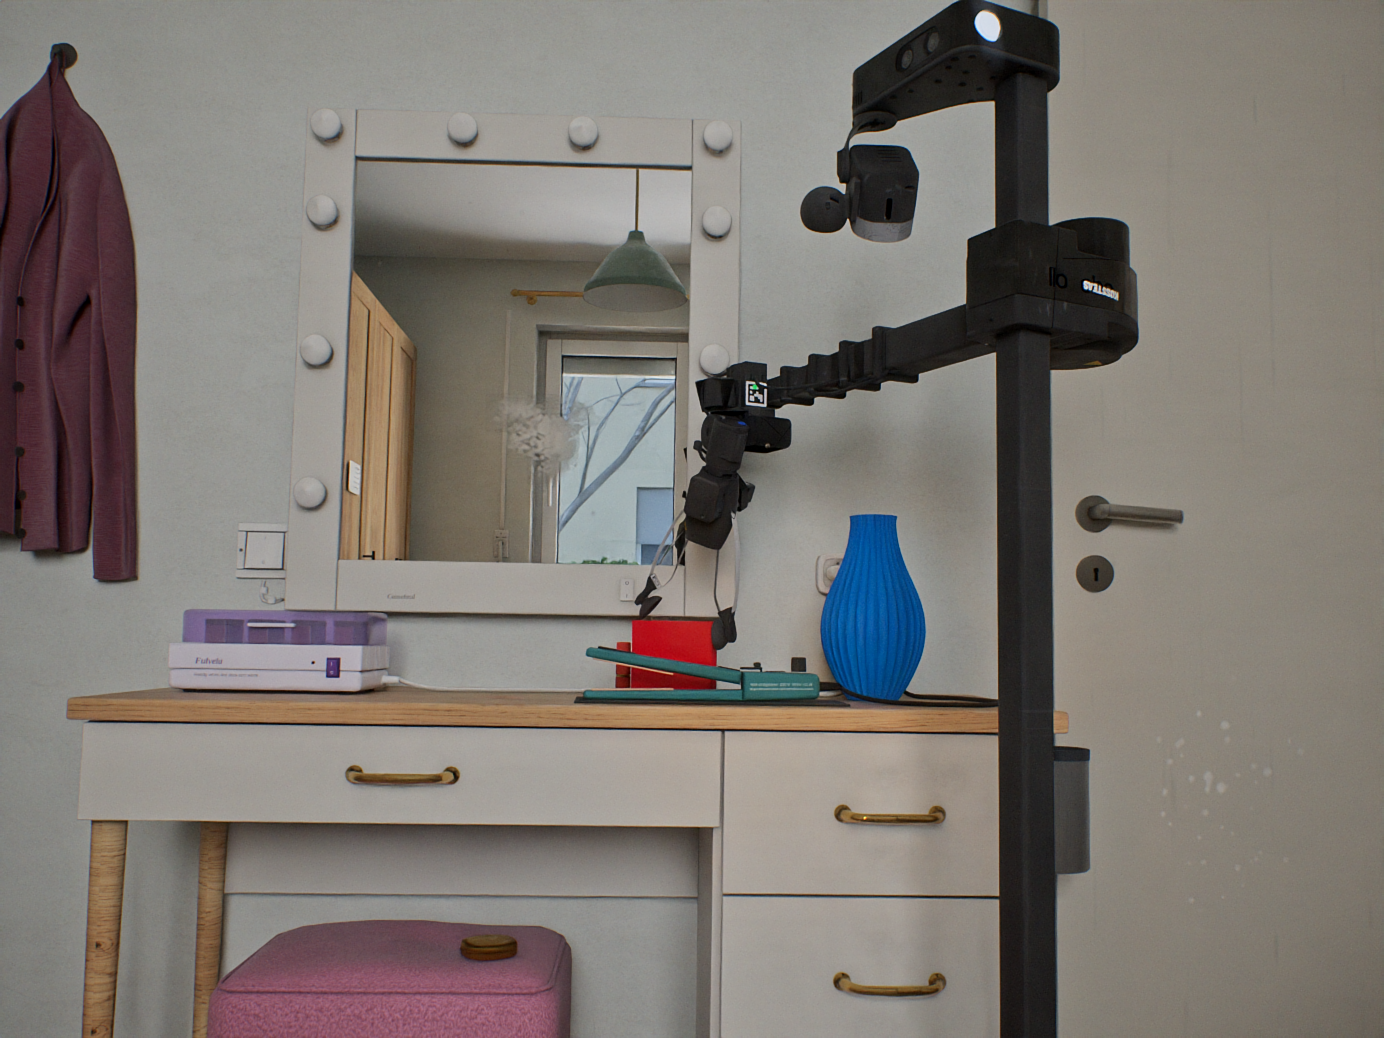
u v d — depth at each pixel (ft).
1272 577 5.894
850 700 5.479
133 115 6.487
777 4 6.665
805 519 6.418
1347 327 6.033
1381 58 6.172
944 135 6.631
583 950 6.184
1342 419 5.989
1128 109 6.056
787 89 6.624
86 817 4.712
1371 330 6.040
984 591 6.417
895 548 5.517
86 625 6.243
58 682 6.213
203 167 6.475
